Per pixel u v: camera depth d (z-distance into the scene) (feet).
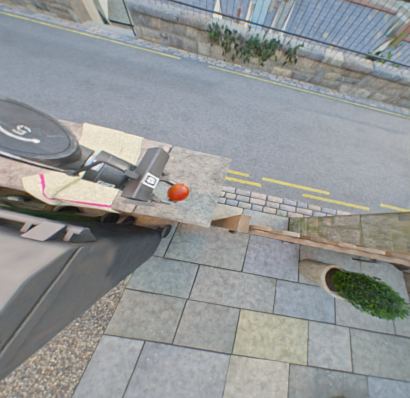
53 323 1.054
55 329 1.107
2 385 2.581
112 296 3.292
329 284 3.264
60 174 1.188
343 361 3.359
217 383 2.941
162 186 1.307
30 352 0.953
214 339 3.212
